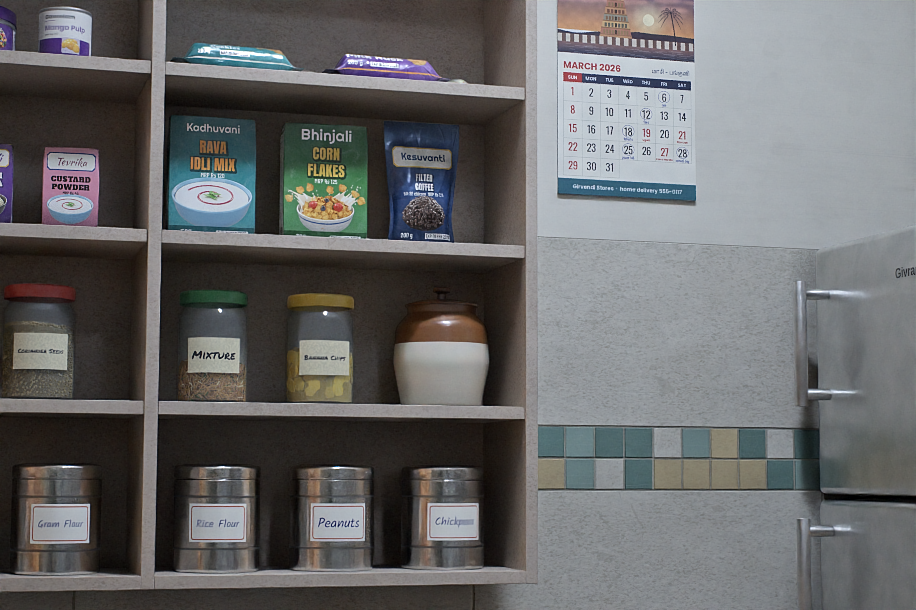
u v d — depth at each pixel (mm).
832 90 2858
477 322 2463
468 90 2441
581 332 2679
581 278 2687
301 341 2390
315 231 2427
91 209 2339
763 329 2771
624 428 2686
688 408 2720
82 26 2349
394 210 2485
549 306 2668
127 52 2503
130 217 2482
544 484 2638
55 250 2378
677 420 2712
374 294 2577
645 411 2698
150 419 2263
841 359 2676
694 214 2763
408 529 2426
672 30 2777
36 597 2404
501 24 2584
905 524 2483
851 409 2642
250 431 2503
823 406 2727
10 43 2317
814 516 2766
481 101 2476
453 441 2592
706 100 2789
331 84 2383
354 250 2370
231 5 2555
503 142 2556
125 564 2434
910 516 2470
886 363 2547
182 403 2282
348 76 2391
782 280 2789
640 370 2702
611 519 2665
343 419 2459
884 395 2550
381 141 2603
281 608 2502
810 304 2800
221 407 2296
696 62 2790
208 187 2388
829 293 2717
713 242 2768
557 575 2630
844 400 2663
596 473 2664
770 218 2802
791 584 2743
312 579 2306
